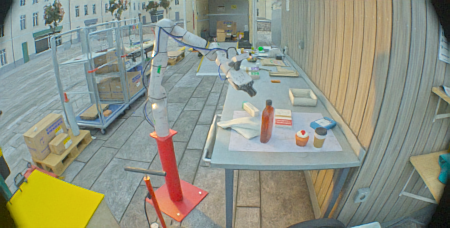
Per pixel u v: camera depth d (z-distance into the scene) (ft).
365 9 2.543
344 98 3.718
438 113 2.246
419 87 2.172
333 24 4.012
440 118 2.273
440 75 1.976
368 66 2.728
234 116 4.396
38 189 2.748
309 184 5.644
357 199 3.031
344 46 3.586
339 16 3.627
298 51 7.512
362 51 2.906
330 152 3.151
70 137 7.451
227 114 4.494
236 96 5.381
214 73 16.455
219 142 3.569
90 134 8.058
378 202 3.210
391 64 2.134
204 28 24.531
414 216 3.500
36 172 3.166
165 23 3.487
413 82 2.157
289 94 5.290
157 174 3.611
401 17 1.824
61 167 6.033
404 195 3.111
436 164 2.263
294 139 3.558
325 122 3.828
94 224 2.597
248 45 20.752
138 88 11.936
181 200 5.484
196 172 6.650
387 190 3.056
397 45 2.006
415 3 1.656
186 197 5.593
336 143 3.356
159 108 4.341
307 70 6.409
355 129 3.208
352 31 3.156
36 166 6.020
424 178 2.129
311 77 5.994
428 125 2.379
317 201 4.756
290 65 8.371
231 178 3.354
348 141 3.368
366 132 2.808
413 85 2.175
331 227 2.925
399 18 1.839
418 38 1.868
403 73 2.143
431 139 2.476
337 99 4.075
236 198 5.619
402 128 2.486
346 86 3.616
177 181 5.211
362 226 2.695
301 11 6.617
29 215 2.113
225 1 25.738
